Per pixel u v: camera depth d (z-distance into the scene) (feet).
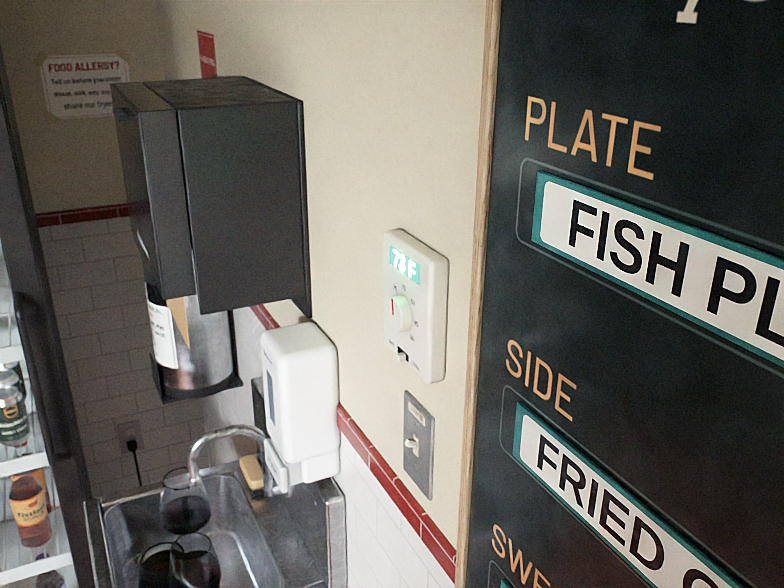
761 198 1.230
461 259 2.278
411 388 2.799
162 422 7.797
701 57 1.289
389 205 2.690
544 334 1.866
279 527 4.475
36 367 4.416
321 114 3.158
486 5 1.813
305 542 4.286
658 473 1.574
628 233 1.512
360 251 3.026
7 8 5.827
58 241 6.652
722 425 1.391
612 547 1.745
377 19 2.514
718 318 1.340
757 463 1.333
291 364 3.381
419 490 2.902
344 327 3.367
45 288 5.022
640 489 1.636
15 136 4.848
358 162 2.882
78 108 6.315
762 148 1.212
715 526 1.452
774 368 1.265
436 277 2.334
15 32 5.911
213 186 3.291
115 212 6.754
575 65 1.586
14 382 5.294
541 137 1.737
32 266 4.339
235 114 3.215
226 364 5.571
